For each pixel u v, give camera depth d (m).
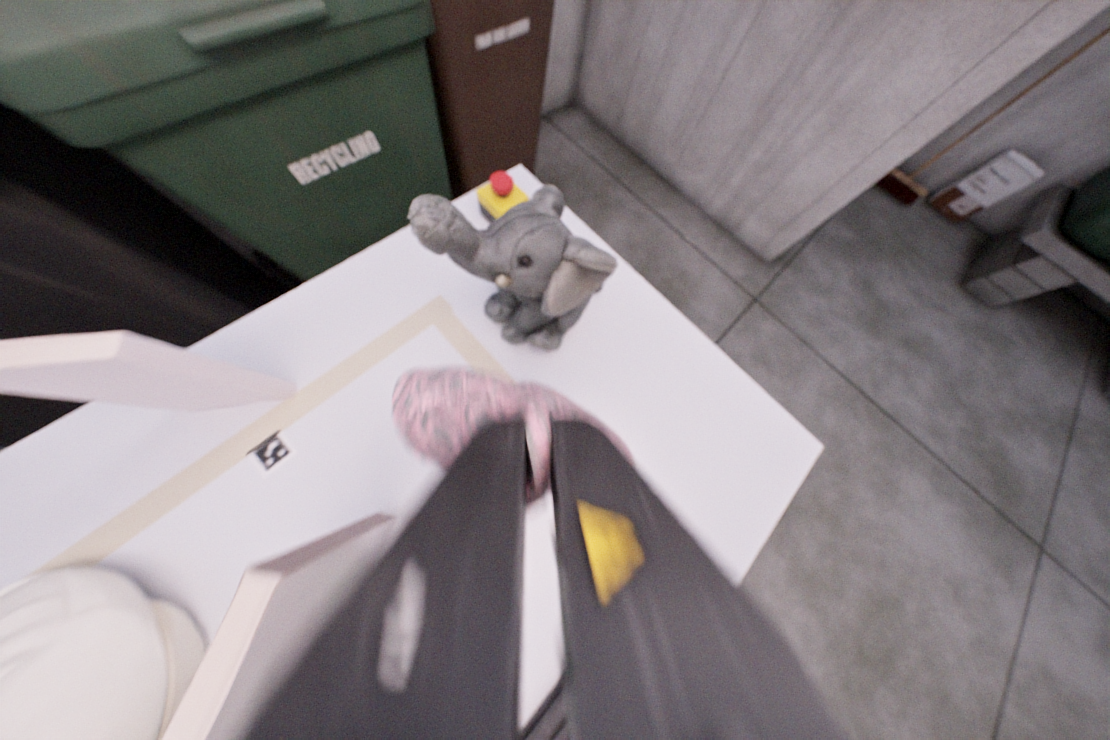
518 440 0.079
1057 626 1.238
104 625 0.269
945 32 0.863
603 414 0.452
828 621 1.130
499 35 0.762
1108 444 1.578
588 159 1.746
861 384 1.494
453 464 0.071
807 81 1.118
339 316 0.447
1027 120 1.663
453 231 0.229
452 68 0.743
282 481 0.372
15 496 0.334
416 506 0.061
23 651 0.248
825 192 1.289
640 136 1.727
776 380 1.437
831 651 1.100
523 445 0.077
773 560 1.174
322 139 0.536
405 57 0.528
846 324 1.604
